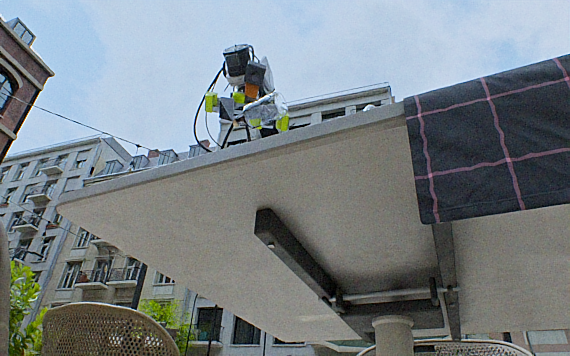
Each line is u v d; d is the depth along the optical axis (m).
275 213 0.451
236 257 0.572
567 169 0.226
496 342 1.286
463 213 0.240
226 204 0.440
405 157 0.349
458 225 0.451
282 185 0.400
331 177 0.383
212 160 0.387
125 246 0.564
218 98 0.675
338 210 0.437
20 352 3.228
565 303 0.672
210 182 0.403
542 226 0.442
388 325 0.582
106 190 0.443
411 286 0.636
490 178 0.244
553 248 0.489
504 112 0.263
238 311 0.831
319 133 0.341
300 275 0.532
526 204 0.226
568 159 0.229
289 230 0.486
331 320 0.849
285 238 0.467
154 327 1.241
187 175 0.398
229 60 0.698
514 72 0.279
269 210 0.438
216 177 0.395
